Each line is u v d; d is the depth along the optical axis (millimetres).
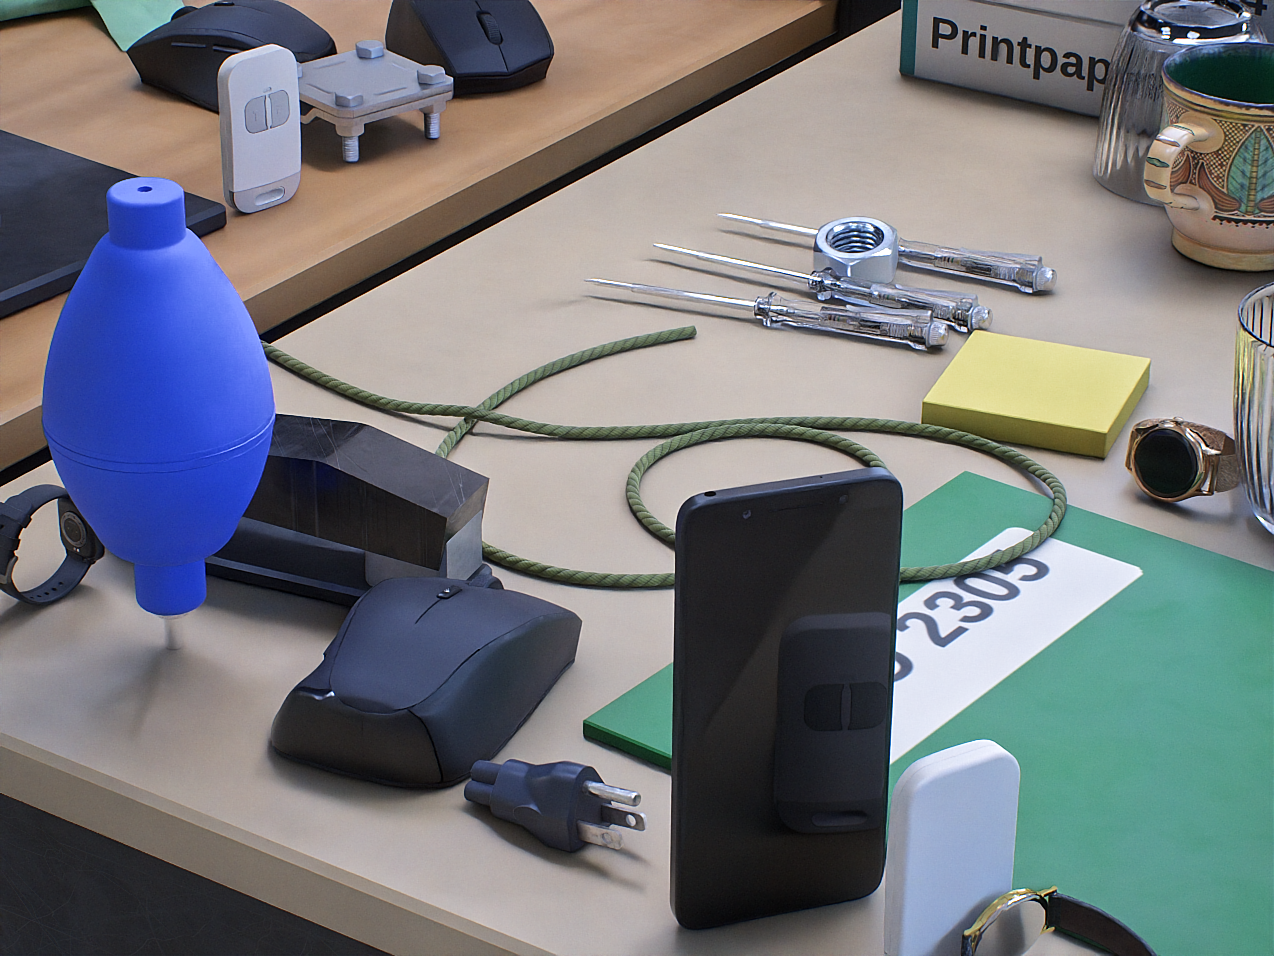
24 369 1320
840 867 967
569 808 991
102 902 1080
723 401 1298
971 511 1199
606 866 992
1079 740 1051
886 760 956
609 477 1235
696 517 895
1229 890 973
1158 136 1381
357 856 996
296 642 1117
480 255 1434
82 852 1076
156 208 1027
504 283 1405
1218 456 1204
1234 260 1419
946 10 1625
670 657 1110
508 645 1048
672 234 1458
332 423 1150
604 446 1259
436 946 974
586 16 1738
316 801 1025
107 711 1074
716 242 1450
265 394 1061
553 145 1571
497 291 1397
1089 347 1349
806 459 1251
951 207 1491
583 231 1460
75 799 1047
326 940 1021
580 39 1703
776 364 1331
